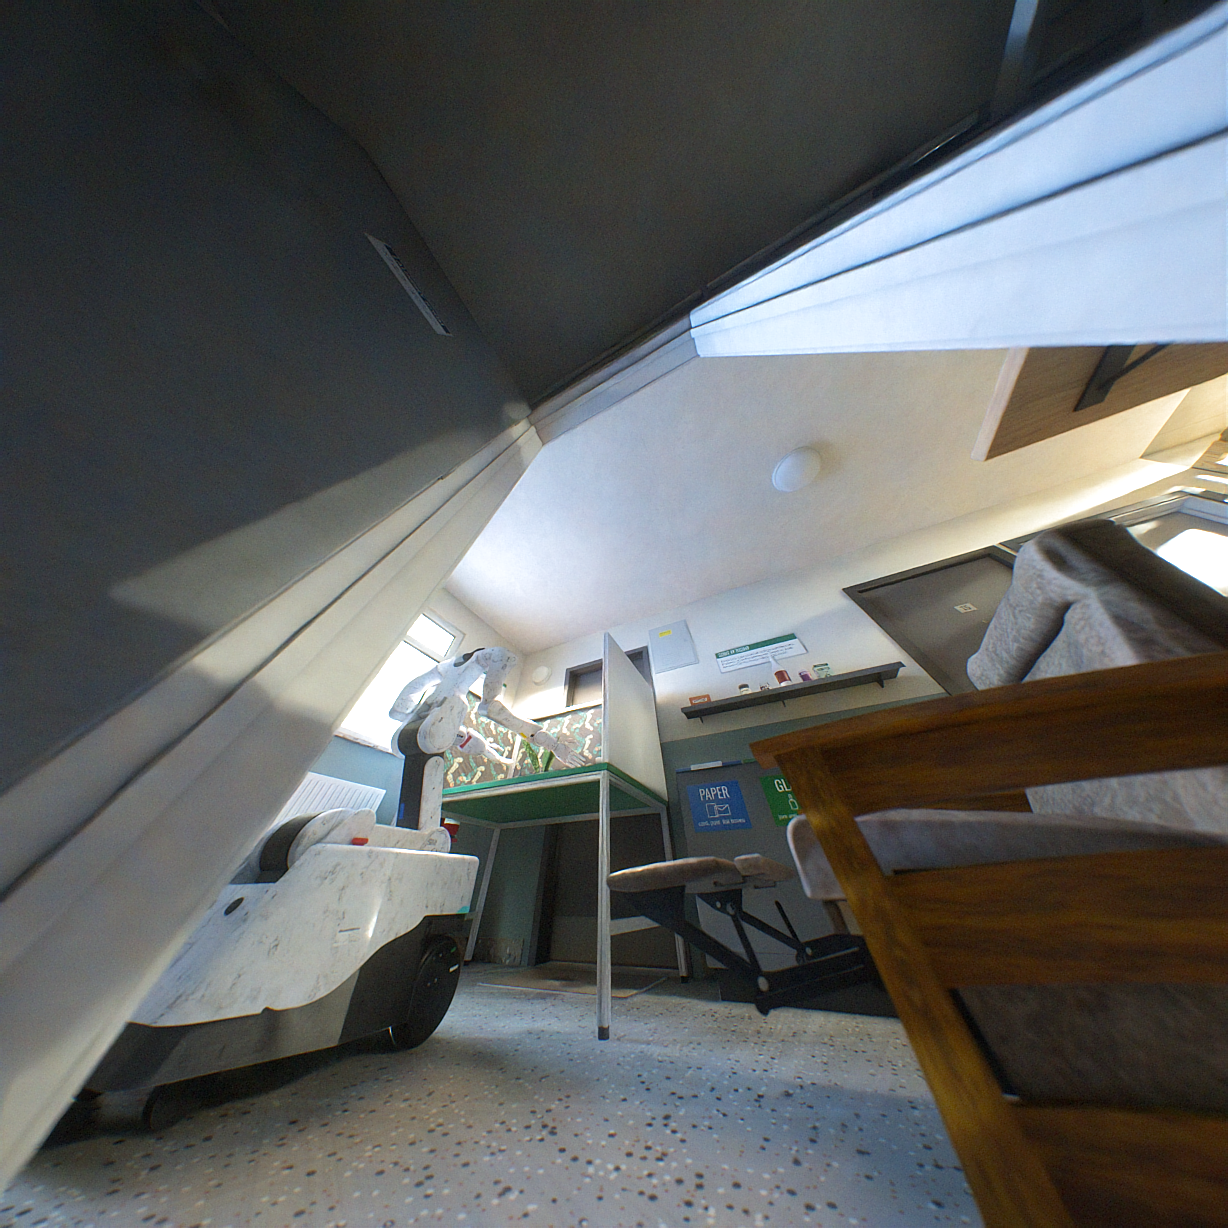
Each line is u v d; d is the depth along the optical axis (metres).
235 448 0.331
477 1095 0.543
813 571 2.581
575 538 2.447
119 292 0.296
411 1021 0.713
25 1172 0.397
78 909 0.197
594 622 3.194
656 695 2.409
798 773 0.427
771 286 0.614
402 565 0.501
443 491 0.682
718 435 1.909
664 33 1.019
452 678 1.420
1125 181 0.196
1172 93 0.178
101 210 0.309
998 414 0.485
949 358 1.643
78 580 0.217
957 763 0.377
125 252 0.313
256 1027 0.531
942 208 0.301
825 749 0.453
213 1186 0.375
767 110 1.120
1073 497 2.041
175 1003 0.508
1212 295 0.188
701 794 1.445
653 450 1.970
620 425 1.864
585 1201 0.351
